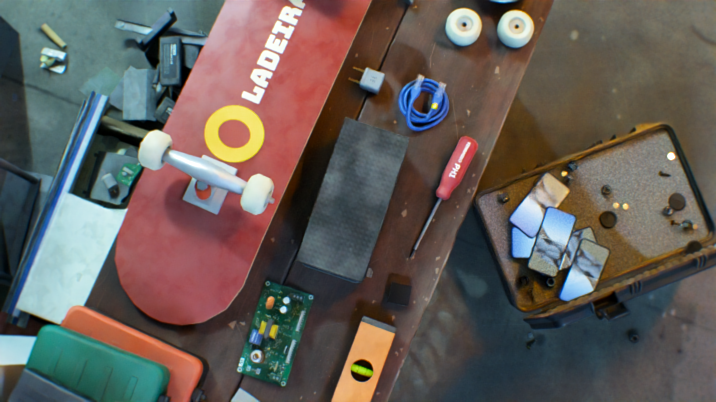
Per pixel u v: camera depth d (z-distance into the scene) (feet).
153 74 7.296
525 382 7.080
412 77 4.704
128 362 4.030
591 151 6.911
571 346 7.126
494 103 4.683
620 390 7.071
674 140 6.927
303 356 4.474
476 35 4.649
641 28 7.550
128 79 7.307
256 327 4.486
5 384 4.728
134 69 7.440
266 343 4.474
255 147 4.469
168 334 4.490
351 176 4.396
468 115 4.672
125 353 4.054
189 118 4.504
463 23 4.679
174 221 4.425
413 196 4.604
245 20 4.583
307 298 4.510
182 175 4.452
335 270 4.323
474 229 7.273
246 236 4.414
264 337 4.401
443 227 4.579
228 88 4.521
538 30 4.747
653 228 6.854
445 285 7.201
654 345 7.127
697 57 7.512
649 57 7.510
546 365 7.102
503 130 7.404
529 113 7.428
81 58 7.494
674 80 7.478
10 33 7.370
